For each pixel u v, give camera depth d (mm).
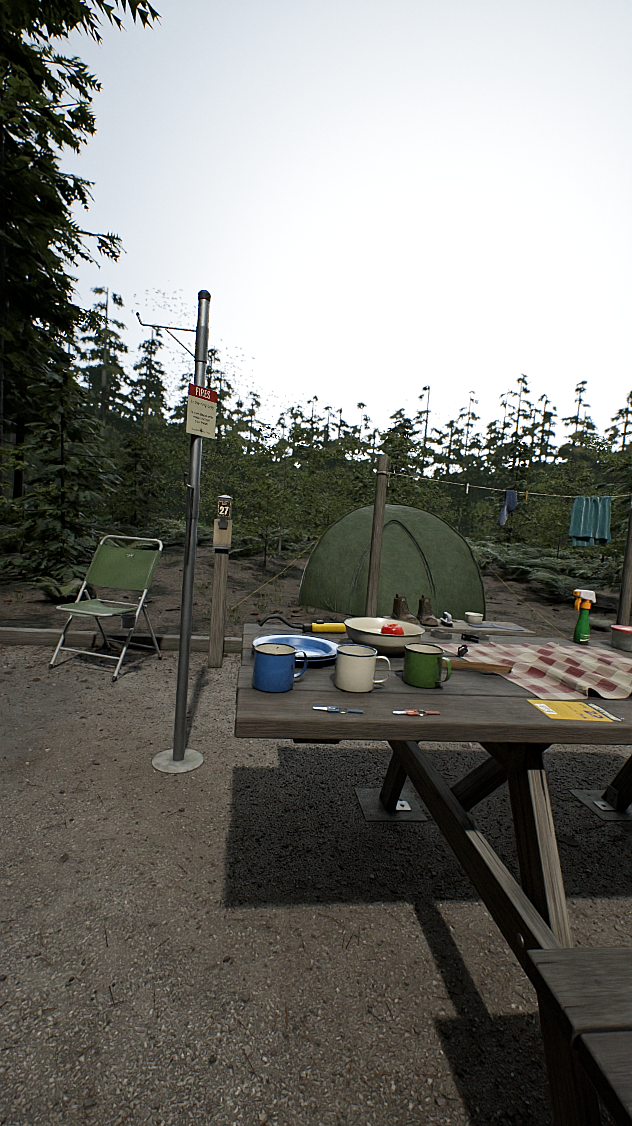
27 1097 904
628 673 1234
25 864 1478
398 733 880
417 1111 927
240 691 969
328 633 1535
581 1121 778
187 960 1201
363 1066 996
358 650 1087
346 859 1604
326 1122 900
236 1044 1020
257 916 1349
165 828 1692
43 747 2188
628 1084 599
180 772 2055
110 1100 909
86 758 2120
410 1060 1011
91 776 1982
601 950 792
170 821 1733
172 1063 976
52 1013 1055
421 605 3469
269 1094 936
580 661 1354
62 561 5931
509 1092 970
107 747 2230
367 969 1213
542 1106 951
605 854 1731
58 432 5954
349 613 5561
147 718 2571
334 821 1803
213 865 1527
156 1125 877
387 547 5993
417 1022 1093
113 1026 1037
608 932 1386
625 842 1809
